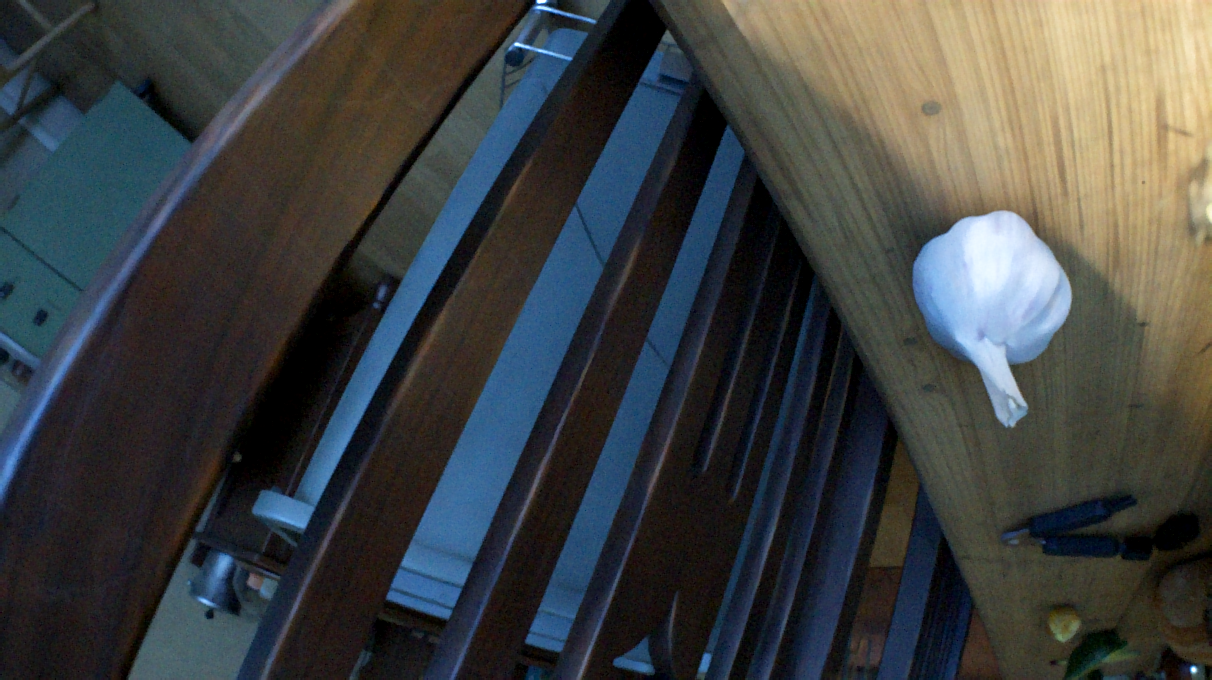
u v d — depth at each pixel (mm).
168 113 1406
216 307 98
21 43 1246
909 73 167
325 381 1700
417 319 154
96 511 81
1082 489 350
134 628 84
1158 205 170
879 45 162
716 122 250
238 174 100
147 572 86
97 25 1170
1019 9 138
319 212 112
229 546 1430
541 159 174
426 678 153
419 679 1825
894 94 174
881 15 154
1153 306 207
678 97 829
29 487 72
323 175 112
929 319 201
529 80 797
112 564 82
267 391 107
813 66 175
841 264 242
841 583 355
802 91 183
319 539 126
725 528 255
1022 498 379
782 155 206
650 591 215
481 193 682
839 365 383
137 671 1397
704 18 171
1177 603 399
